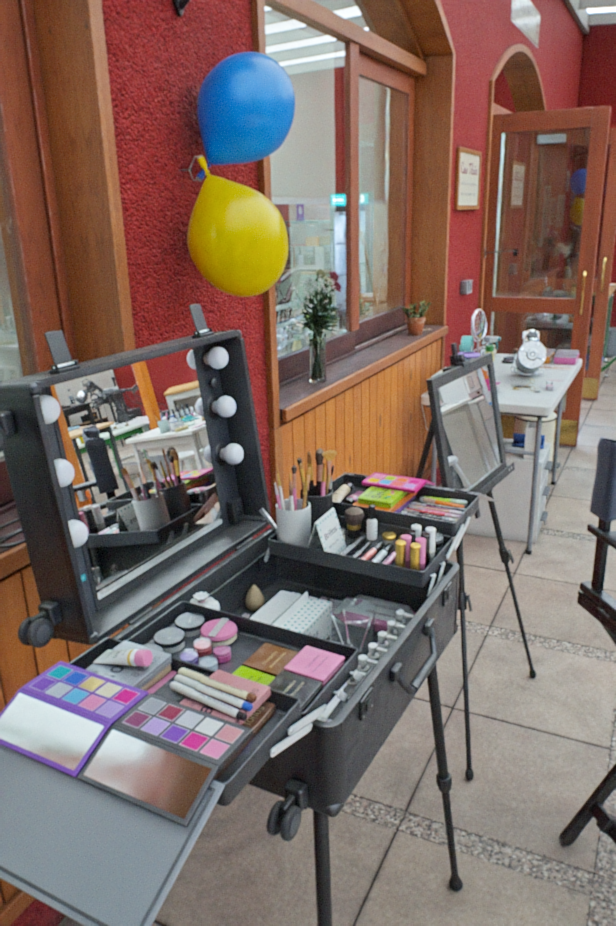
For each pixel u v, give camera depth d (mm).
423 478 4083
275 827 1062
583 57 7648
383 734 1225
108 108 1560
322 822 1147
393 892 1831
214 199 1727
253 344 2272
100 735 916
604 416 5920
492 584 3318
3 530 1533
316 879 1171
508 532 3749
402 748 2320
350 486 1786
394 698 1250
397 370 3502
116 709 952
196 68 1850
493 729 2396
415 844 1968
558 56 6440
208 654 1200
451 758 2273
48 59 1555
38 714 960
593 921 1747
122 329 1686
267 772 1125
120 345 1702
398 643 1238
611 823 1854
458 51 3804
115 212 1617
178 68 1787
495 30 4418
